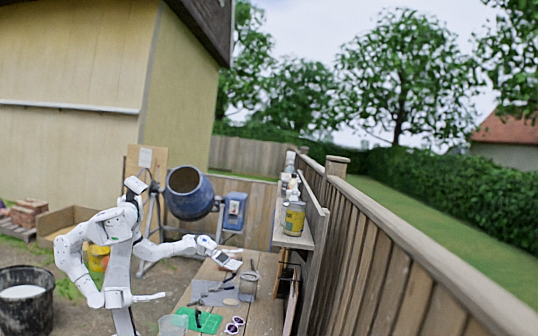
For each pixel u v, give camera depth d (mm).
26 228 3645
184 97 6692
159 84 5217
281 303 1699
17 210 3635
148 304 2834
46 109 4771
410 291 481
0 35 4689
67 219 4077
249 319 1492
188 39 6245
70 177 4865
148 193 3510
